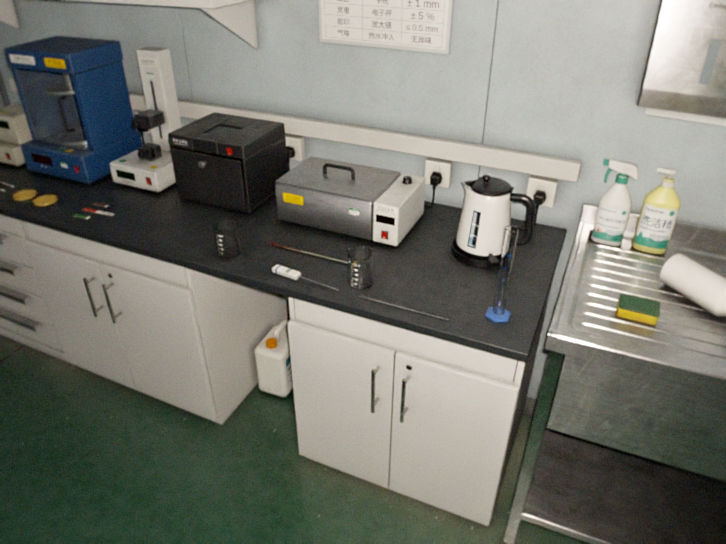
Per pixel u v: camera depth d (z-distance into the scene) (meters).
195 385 2.115
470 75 1.724
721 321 1.370
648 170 1.642
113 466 2.073
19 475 2.029
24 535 1.830
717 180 1.575
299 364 1.803
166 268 1.874
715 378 1.201
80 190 2.070
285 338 2.332
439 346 1.549
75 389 2.404
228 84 2.106
